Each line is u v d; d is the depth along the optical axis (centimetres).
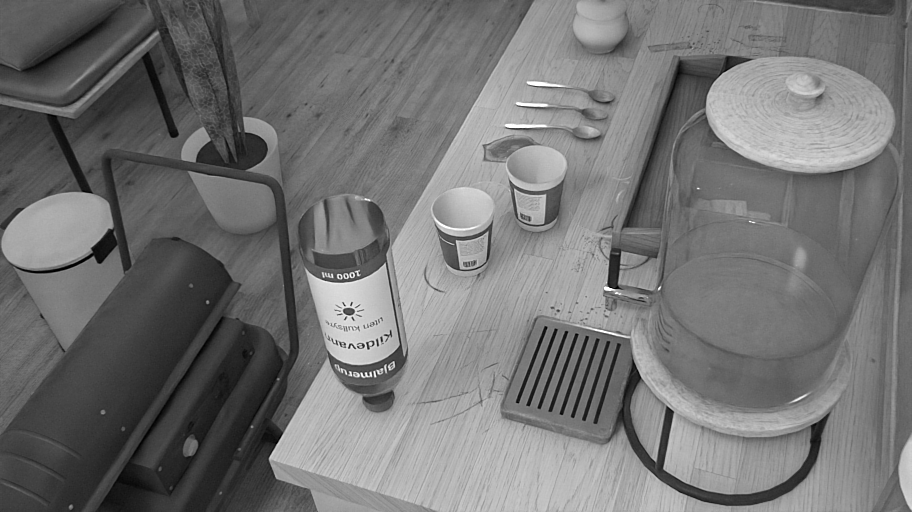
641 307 86.9
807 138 61.4
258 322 226.8
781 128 62.3
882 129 61.7
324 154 273.5
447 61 305.4
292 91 298.4
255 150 242.5
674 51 140.5
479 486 88.7
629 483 88.0
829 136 61.4
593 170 121.5
